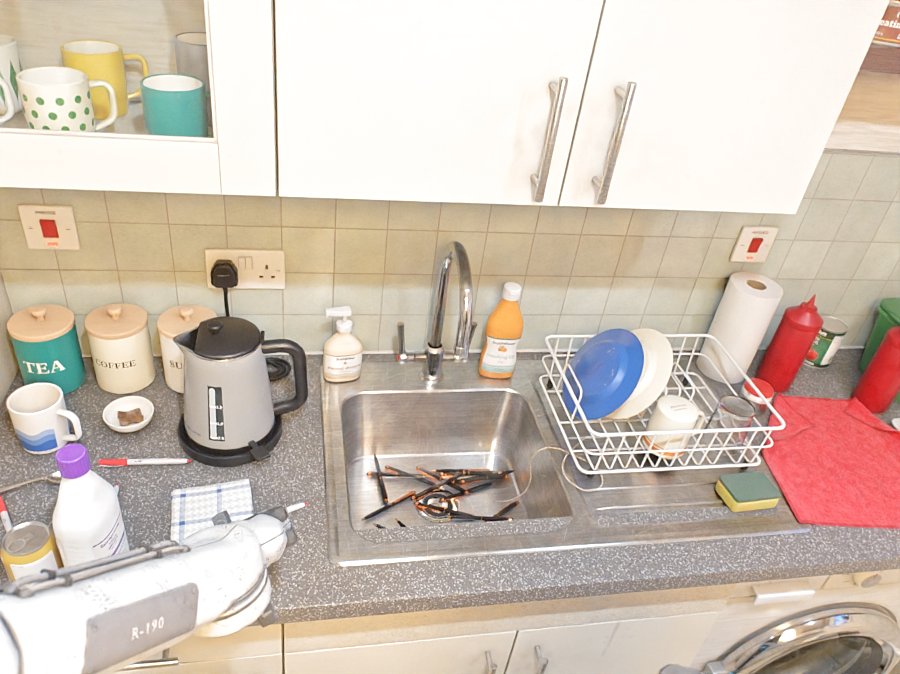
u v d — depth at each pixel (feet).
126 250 4.267
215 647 3.637
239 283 4.499
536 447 4.614
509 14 2.836
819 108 3.326
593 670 4.483
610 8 2.891
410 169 3.151
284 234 4.385
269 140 2.966
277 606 3.334
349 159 3.075
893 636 4.799
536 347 5.281
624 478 4.323
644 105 3.165
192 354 3.723
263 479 3.963
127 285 4.404
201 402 3.830
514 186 3.290
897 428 4.952
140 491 3.793
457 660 4.125
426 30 2.817
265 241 4.391
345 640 3.804
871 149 4.801
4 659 1.343
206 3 2.638
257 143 2.965
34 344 4.059
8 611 1.434
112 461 3.899
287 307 4.700
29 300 4.349
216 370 3.714
